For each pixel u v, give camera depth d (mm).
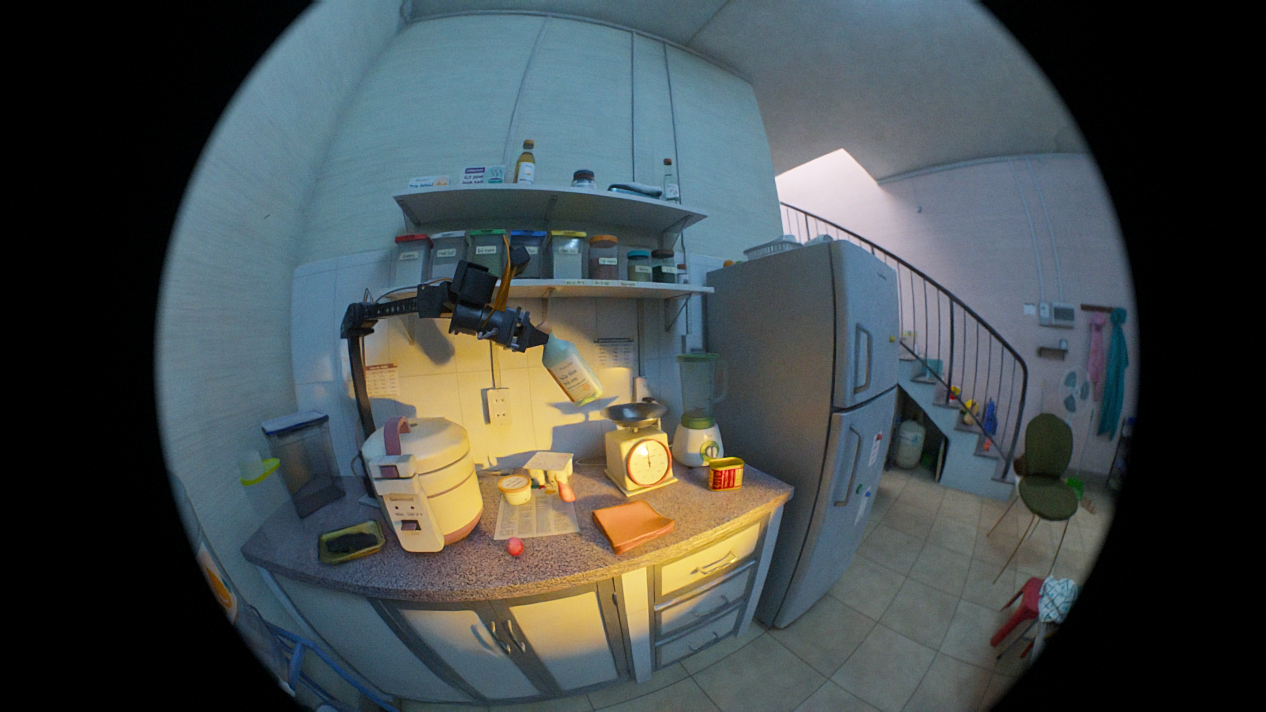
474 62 616
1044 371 742
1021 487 439
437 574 355
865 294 641
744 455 1004
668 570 568
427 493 411
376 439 397
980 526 746
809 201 3307
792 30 726
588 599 489
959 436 1315
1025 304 926
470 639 358
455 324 393
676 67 1054
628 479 767
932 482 1490
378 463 335
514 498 666
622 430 884
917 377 1834
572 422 991
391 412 696
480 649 366
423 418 564
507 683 385
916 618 492
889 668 327
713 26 843
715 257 1218
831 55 827
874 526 1291
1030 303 863
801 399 771
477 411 840
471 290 387
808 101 1399
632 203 815
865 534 1250
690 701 488
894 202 2166
